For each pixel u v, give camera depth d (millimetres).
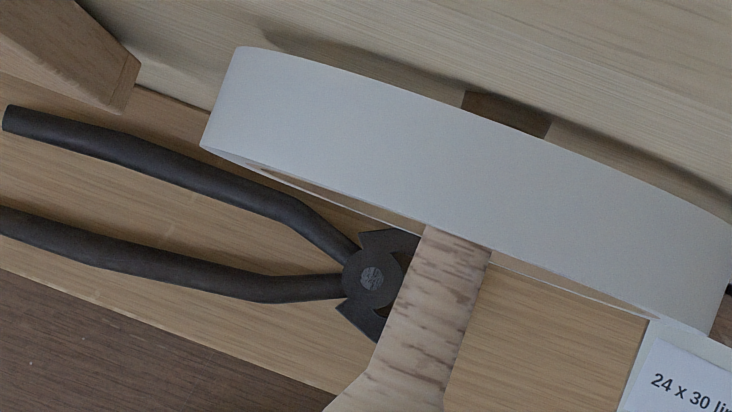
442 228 324
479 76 315
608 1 253
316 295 722
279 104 339
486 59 291
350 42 336
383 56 338
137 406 919
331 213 736
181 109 737
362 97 329
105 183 736
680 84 253
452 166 324
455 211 323
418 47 307
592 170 326
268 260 735
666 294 338
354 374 734
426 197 324
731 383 917
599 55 253
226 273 722
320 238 722
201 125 737
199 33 428
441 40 289
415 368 334
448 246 336
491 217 323
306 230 722
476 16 254
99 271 735
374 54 340
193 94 670
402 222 409
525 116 335
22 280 921
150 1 397
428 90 366
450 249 336
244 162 369
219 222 736
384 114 327
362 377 338
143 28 471
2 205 730
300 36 356
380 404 332
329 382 734
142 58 583
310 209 725
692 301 344
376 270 714
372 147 327
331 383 734
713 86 252
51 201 736
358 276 714
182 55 511
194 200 736
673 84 253
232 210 736
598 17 253
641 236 331
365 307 714
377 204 327
